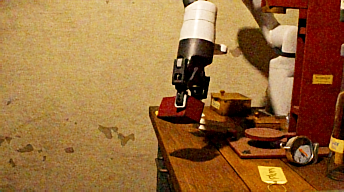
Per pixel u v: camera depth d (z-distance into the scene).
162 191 1.511
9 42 1.625
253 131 1.019
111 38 1.670
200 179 0.800
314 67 0.955
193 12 0.888
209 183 0.780
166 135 1.116
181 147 1.010
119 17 1.656
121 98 1.727
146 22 1.673
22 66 1.652
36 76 1.667
